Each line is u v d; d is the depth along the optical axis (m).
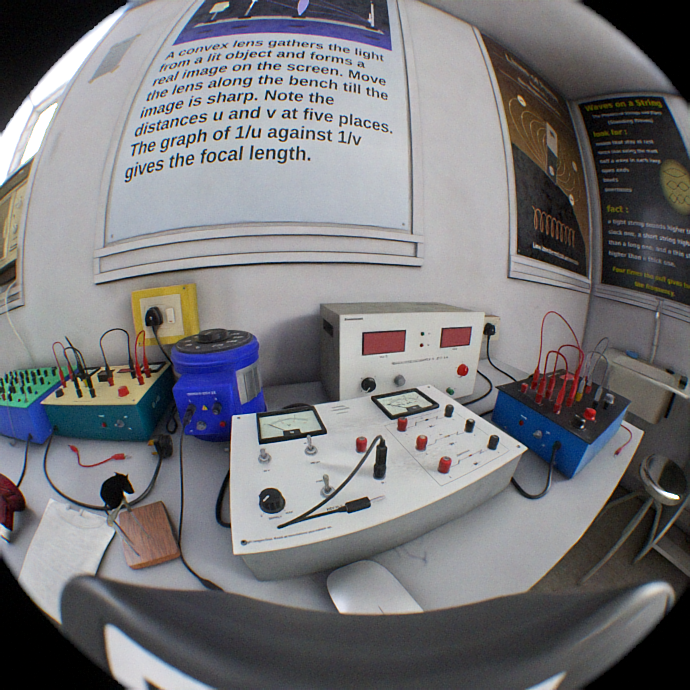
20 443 0.160
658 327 0.636
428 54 0.454
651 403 0.543
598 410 0.309
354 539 0.182
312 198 0.528
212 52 0.278
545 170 0.736
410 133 0.547
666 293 0.571
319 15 0.301
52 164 0.191
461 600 0.144
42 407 0.230
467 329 0.503
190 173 0.413
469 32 0.423
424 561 0.198
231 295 0.536
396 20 0.360
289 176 0.495
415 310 0.496
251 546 0.147
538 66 0.516
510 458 0.246
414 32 0.401
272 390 0.587
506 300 0.818
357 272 0.619
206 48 0.261
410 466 0.251
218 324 0.543
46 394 0.251
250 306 0.558
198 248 0.476
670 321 0.566
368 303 0.581
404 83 0.485
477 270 0.739
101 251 0.372
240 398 0.396
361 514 0.190
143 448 0.322
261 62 0.349
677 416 0.493
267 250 0.531
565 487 0.256
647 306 0.704
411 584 0.172
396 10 0.334
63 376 0.297
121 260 0.408
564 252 0.890
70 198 0.283
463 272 0.723
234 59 0.317
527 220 0.759
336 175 0.528
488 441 0.283
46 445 0.212
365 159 0.535
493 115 0.597
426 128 0.554
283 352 0.614
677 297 0.501
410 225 0.628
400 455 0.269
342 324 0.414
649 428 0.673
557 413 0.320
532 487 0.275
